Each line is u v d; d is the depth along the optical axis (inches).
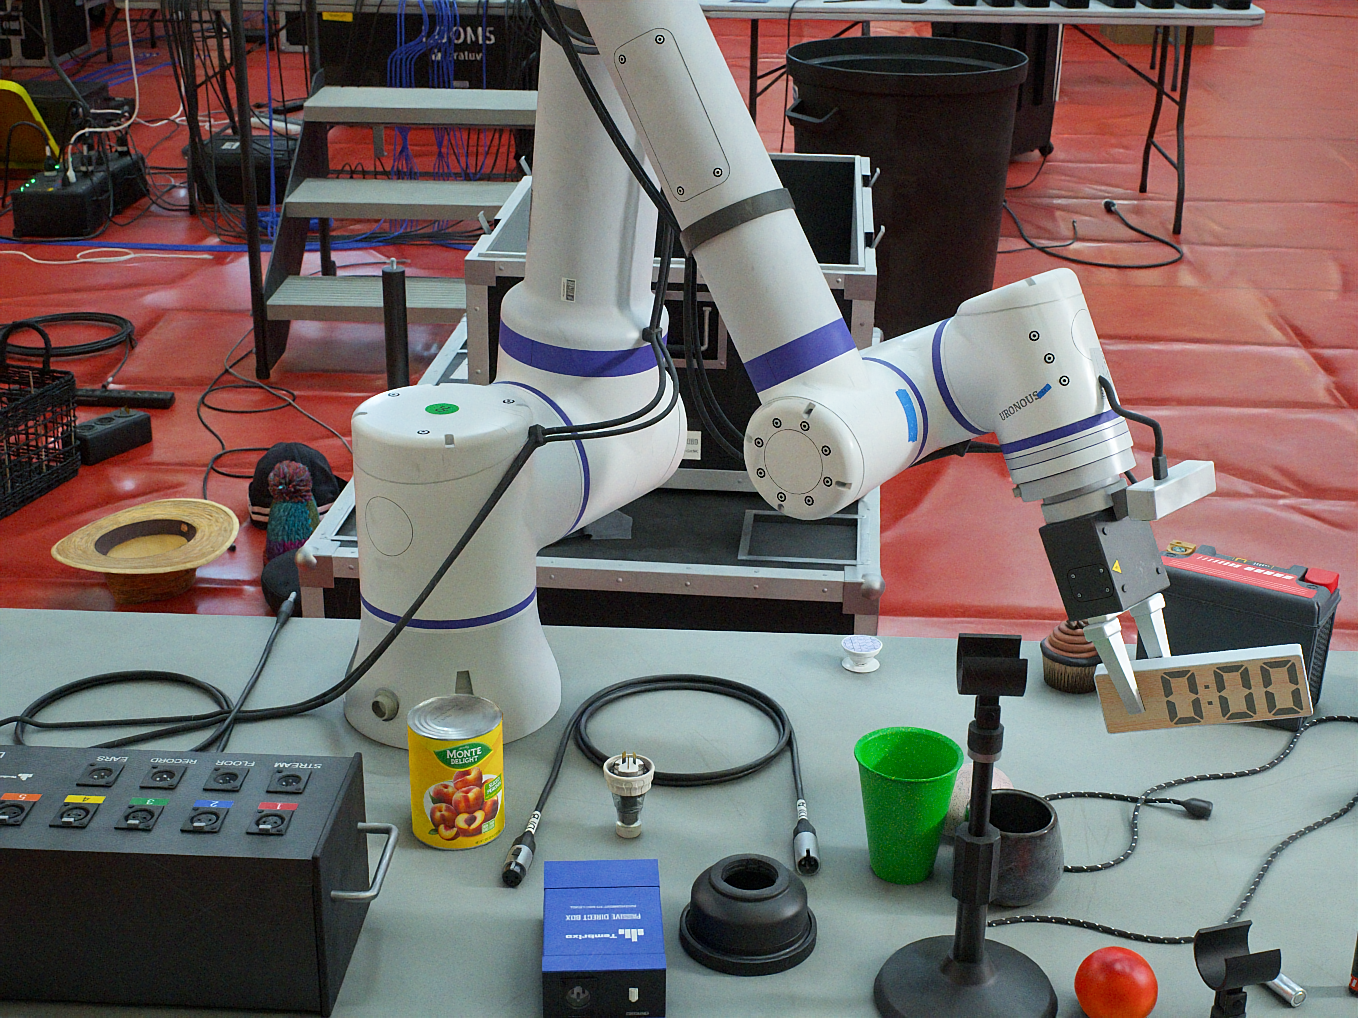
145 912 52.53
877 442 58.65
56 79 355.95
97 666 73.23
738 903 55.63
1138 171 292.53
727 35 414.17
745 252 58.55
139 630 76.14
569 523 70.04
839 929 57.80
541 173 68.15
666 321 71.23
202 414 186.64
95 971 53.34
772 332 58.77
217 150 268.07
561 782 65.61
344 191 205.29
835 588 98.46
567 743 68.11
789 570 99.38
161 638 75.50
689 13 58.62
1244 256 246.36
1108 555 60.05
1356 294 230.42
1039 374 59.60
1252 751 68.10
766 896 55.67
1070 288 60.06
